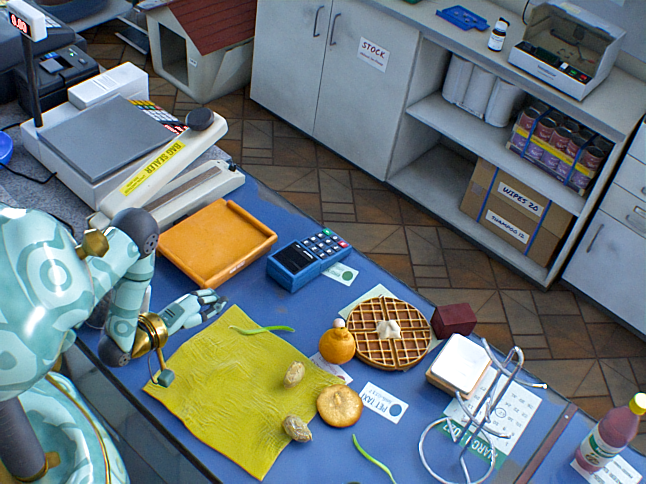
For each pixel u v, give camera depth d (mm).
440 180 3031
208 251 1394
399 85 2647
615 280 2518
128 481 719
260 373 1243
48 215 476
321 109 3025
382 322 1332
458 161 3152
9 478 633
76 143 1487
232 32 3207
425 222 2964
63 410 686
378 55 2639
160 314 1069
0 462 644
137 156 1476
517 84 2296
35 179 1528
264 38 3041
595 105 2159
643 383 2459
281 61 3043
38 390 699
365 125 2889
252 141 3220
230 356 1261
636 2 2247
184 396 1186
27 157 1589
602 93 2230
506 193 2670
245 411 1180
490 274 2786
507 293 2721
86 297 461
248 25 3270
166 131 1554
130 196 1335
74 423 679
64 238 466
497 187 2689
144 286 951
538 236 2656
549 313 2669
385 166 2930
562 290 2771
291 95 3114
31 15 1281
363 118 2876
